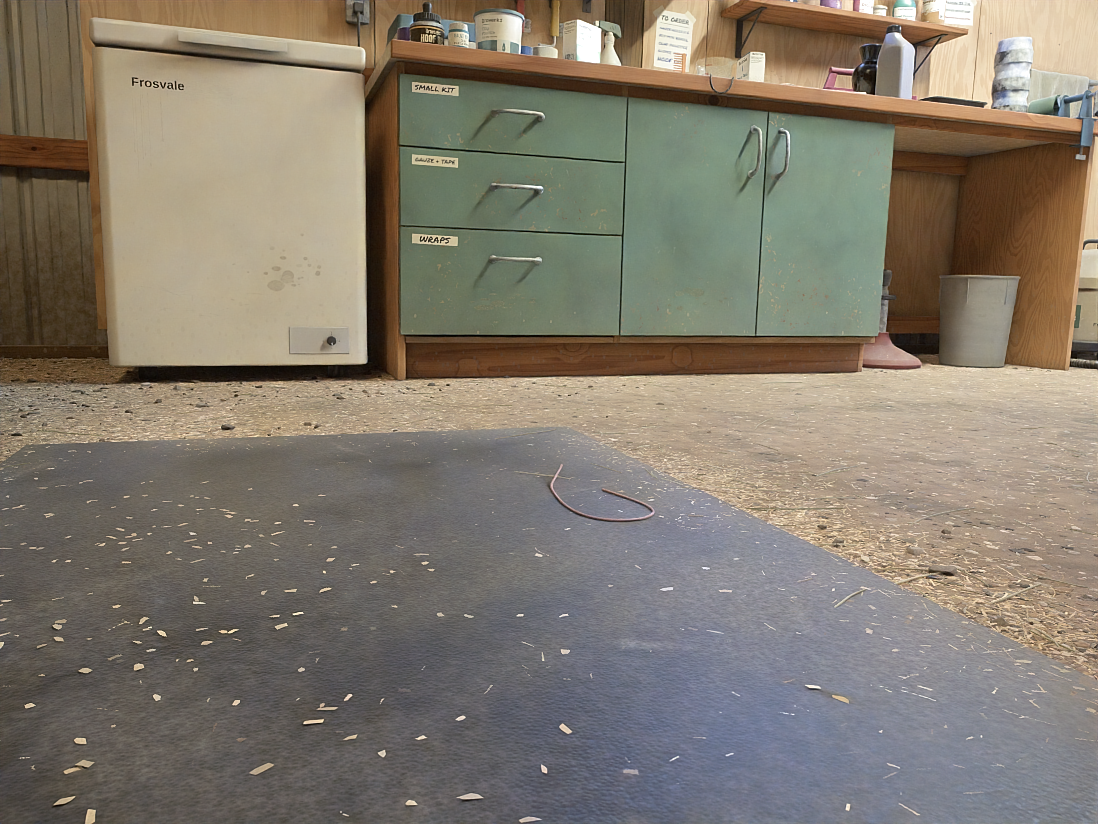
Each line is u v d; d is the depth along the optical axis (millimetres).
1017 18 3457
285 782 440
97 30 1932
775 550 854
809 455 1363
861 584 760
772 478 1191
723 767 464
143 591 703
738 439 1496
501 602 697
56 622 635
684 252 2466
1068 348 3037
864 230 2657
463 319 2282
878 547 881
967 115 2684
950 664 599
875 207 2658
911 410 1922
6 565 758
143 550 808
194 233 2064
